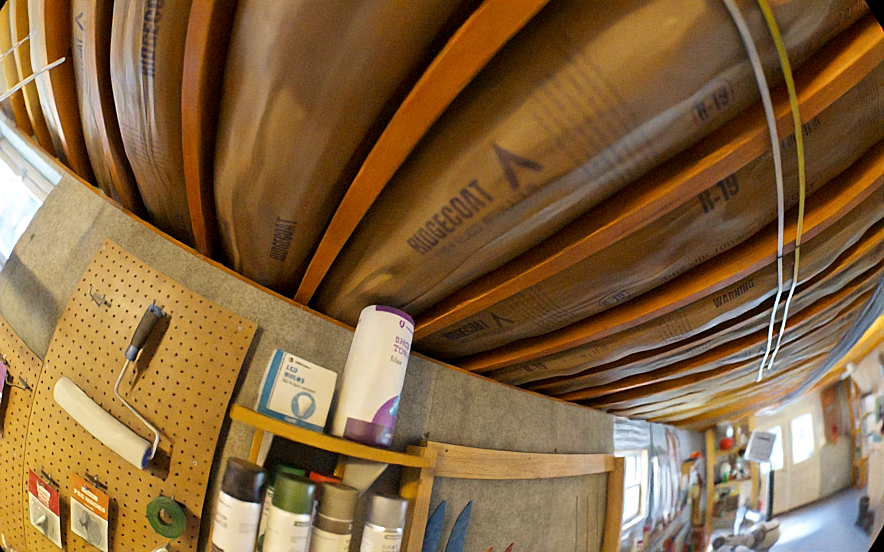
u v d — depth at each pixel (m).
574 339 0.659
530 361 0.852
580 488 0.932
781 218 0.220
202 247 0.565
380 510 0.350
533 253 0.472
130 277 0.386
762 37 0.082
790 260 0.285
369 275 0.550
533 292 0.556
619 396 1.220
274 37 0.195
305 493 0.307
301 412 0.416
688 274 0.454
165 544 0.199
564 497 0.863
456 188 0.351
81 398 0.206
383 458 0.375
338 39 0.206
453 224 0.393
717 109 0.181
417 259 0.478
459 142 0.312
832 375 1.008
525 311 0.606
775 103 0.135
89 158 0.371
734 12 0.080
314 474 0.424
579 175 0.293
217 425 0.409
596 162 0.275
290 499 0.291
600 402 1.298
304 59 0.223
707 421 2.058
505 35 0.192
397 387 0.527
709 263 0.416
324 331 0.656
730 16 0.089
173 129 0.302
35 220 0.208
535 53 0.216
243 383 0.496
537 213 0.358
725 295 0.421
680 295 0.457
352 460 0.512
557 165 0.285
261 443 0.444
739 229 0.305
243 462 0.294
